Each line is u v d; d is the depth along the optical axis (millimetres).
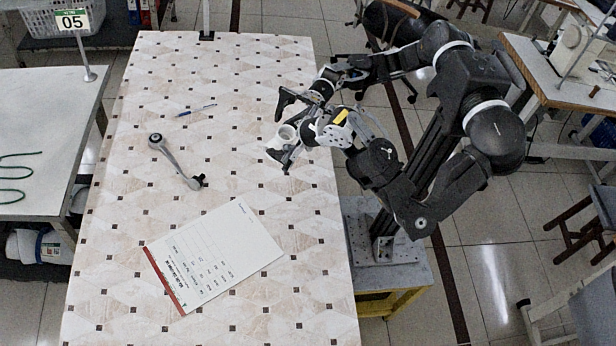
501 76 711
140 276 896
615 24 1333
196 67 1362
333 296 945
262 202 1073
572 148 2032
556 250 2011
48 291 1476
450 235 1965
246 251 974
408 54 947
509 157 645
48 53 2338
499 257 1929
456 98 743
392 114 2440
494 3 3861
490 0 3258
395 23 2144
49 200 900
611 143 2738
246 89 1329
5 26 1903
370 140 656
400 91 2593
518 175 2309
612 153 2118
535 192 2249
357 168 687
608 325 1106
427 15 2278
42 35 2104
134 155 1098
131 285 879
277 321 888
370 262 1273
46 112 1063
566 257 1886
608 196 1655
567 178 2381
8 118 1028
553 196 2256
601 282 1177
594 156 2126
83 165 1872
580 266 1970
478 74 700
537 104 1678
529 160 2279
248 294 915
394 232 1246
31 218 877
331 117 671
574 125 2770
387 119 2404
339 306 931
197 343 828
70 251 1317
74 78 1162
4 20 1871
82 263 886
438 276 1815
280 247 1002
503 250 1958
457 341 1632
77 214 1500
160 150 1123
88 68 1138
